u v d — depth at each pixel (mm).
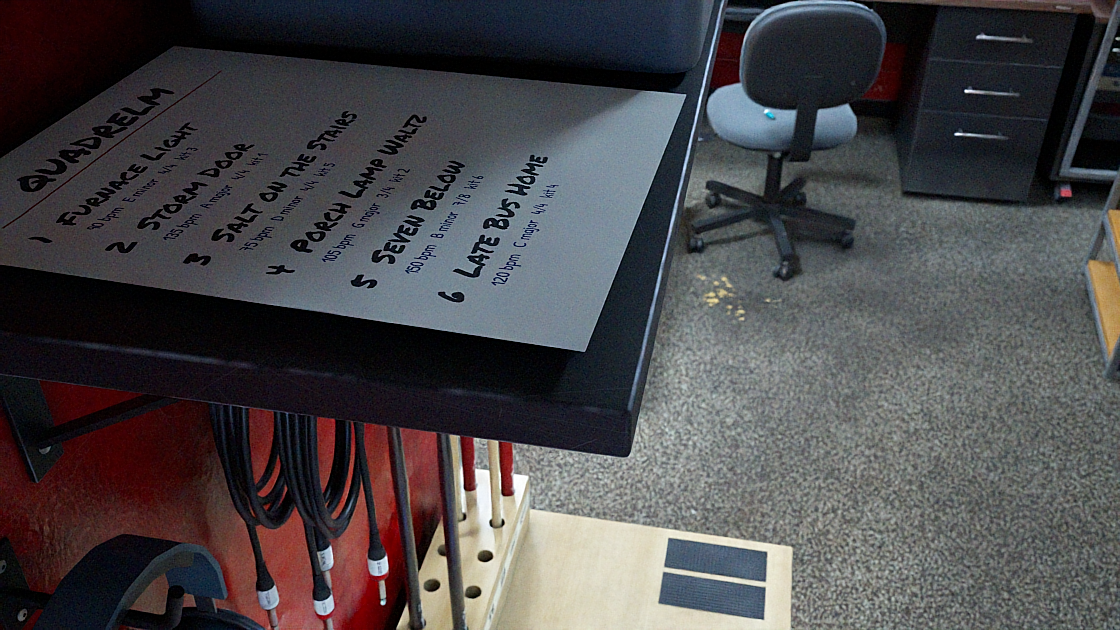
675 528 2464
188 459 687
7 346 366
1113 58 3420
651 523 2477
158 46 590
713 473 2616
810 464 2640
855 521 2479
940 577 2337
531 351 352
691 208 3730
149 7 588
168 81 533
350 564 1020
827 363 2983
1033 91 3469
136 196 434
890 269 3390
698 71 555
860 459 2654
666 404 2837
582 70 557
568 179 443
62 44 518
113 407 511
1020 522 2473
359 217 419
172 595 492
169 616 499
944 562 2373
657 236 414
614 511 2510
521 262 388
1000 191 3683
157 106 508
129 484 621
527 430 338
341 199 431
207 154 466
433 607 1114
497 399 334
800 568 2361
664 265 399
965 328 3119
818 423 2769
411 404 342
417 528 1238
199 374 354
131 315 371
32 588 542
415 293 371
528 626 1185
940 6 3392
